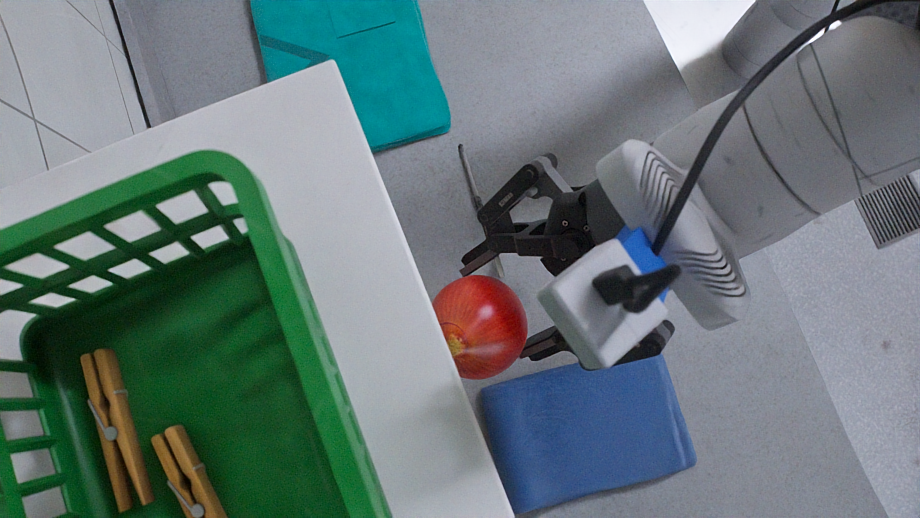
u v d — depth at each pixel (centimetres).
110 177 29.3
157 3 80.5
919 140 22.1
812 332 163.5
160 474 26.8
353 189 29.2
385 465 27.3
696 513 70.7
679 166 27.8
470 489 27.1
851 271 166.1
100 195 19.9
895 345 163.0
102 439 26.0
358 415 27.6
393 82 76.5
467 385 73.0
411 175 76.9
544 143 77.6
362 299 28.4
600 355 21.6
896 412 160.3
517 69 79.1
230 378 27.4
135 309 27.9
